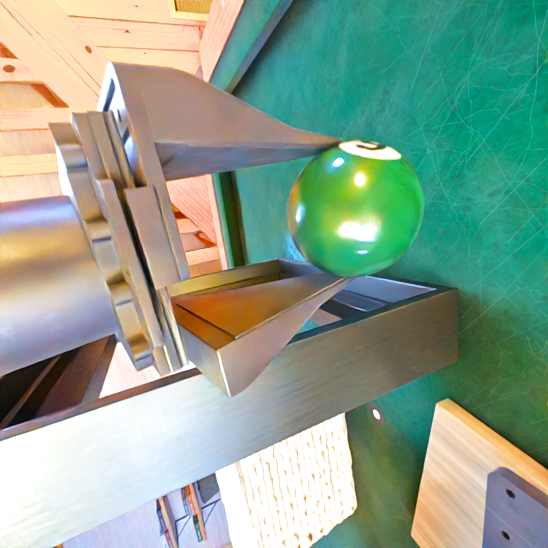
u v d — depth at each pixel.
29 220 0.088
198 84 0.083
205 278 0.483
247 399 0.172
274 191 0.505
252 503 0.386
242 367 0.104
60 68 1.328
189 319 0.131
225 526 3.602
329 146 0.117
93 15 1.343
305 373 0.185
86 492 0.145
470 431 0.229
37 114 1.336
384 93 0.250
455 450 0.247
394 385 0.218
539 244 0.174
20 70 1.281
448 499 0.268
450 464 0.256
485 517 0.223
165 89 0.078
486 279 0.207
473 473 0.235
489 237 0.199
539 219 0.171
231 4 0.386
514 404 0.209
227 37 0.425
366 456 0.420
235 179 0.695
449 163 0.212
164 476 0.160
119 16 1.380
